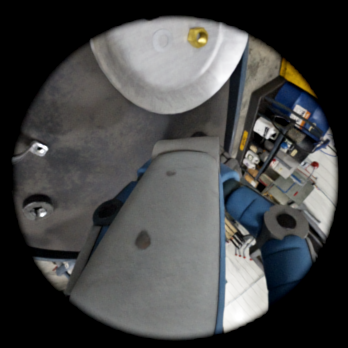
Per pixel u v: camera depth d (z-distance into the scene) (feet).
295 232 0.182
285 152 7.802
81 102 0.392
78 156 0.507
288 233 0.183
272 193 11.294
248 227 0.237
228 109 0.841
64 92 0.345
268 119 5.924
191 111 0.684
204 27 0.373
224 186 0.287
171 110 0.460
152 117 0.582
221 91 0.699
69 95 0.358
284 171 8.662
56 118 0.377
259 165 12.751
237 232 3.259
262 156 9.637
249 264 17.240
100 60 0.254
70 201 0.627
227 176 0.298
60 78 0.313
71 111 0.391
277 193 11.193
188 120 0.716
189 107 0.492
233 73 0.634
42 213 0.529
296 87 5.480
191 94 0.498
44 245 0.709
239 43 0.412
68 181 0.551
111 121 0.493
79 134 0.455
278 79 5.748
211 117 0.805
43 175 0.465
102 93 0.410
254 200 0.241
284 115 5.831
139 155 0.690
